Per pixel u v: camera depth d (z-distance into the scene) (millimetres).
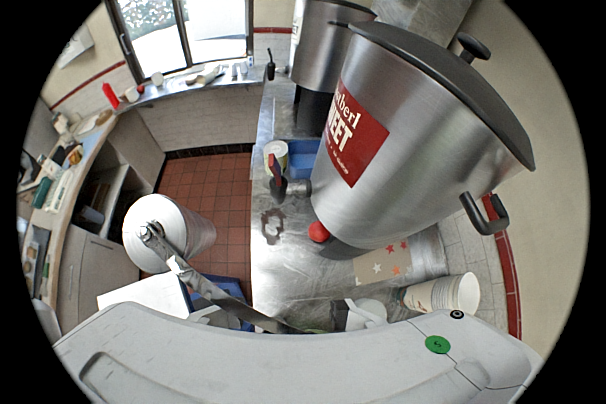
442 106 73
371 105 118
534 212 157
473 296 243
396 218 184
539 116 107
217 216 1397
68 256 339
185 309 358
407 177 132
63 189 358
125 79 618
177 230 84
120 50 416
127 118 800
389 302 447
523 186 185
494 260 262
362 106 126
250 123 1379
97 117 592
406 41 66
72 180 414
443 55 58
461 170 94
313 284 451
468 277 263
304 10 265
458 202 125
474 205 92
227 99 1108
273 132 629
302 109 571
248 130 1450
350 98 137
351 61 119
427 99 78
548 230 119
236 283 1080
